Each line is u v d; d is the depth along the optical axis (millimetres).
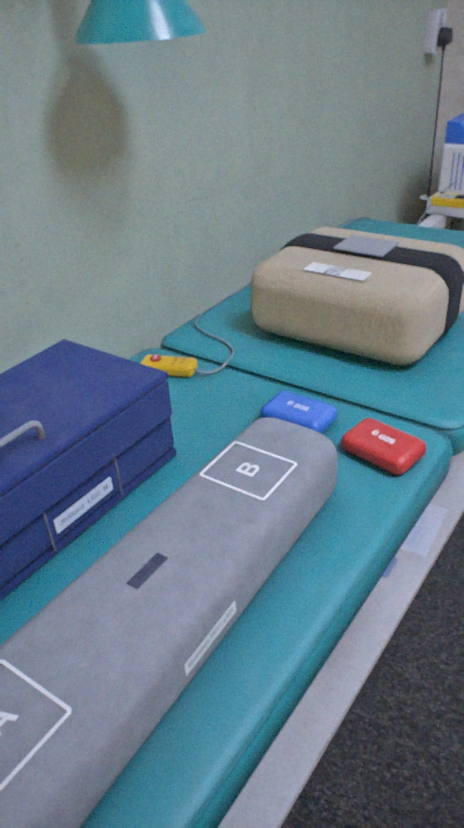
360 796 1186
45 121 1016
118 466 883
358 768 1228
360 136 1893
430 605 1529
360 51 1755
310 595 755
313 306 1180
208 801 580
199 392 1145
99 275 1201
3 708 544
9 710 542
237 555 684
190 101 1269
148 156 1218
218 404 1109
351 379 1150
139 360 1265
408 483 911
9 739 521
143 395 879
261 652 696
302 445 822
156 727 632
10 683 564
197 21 913
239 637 713
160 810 570
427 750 1247
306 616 733
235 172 1451
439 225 2019
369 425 974
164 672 593
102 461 839
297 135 1617
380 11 1783
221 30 1285
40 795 494
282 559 802
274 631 717
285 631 717
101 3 880
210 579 656
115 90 1111
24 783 496
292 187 1666
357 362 1196
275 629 720
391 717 1307
